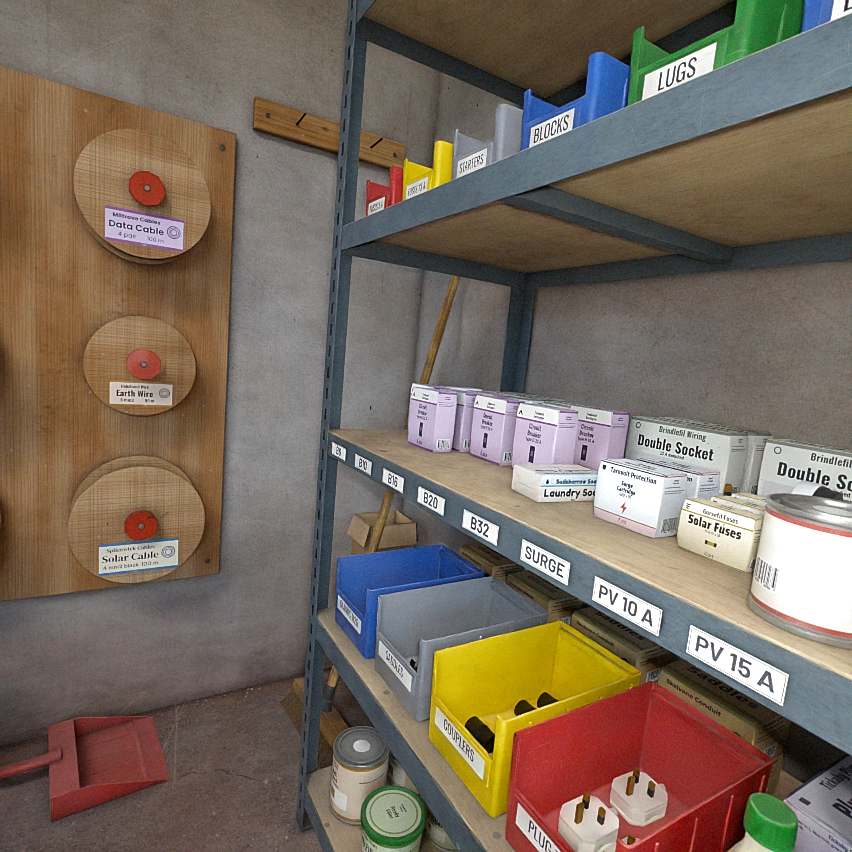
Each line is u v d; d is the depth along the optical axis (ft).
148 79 3.792
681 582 1.317
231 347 4.373
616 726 2.150
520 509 1.846
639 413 3.059
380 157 4.682
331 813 3.302
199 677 4.690
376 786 3.251
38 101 3.446
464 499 1.966
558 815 2.004
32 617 3.965
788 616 1.101
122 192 3.394
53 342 3.695
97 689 4.278
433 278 4.988
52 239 3.599
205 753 4.112
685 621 1.217
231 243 4.174
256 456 4.627
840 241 2.200
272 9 4.123
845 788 1.794
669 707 2.148
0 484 3.673
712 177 1.722
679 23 2.779
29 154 3.466
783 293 2.418
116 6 3.635
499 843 1.879
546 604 2.984
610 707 2.111
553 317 3.651
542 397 3.423
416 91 4.828
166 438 4.164
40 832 3.357
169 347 3.765
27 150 3.458
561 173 1.558
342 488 5.097
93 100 3.590
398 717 2.481
